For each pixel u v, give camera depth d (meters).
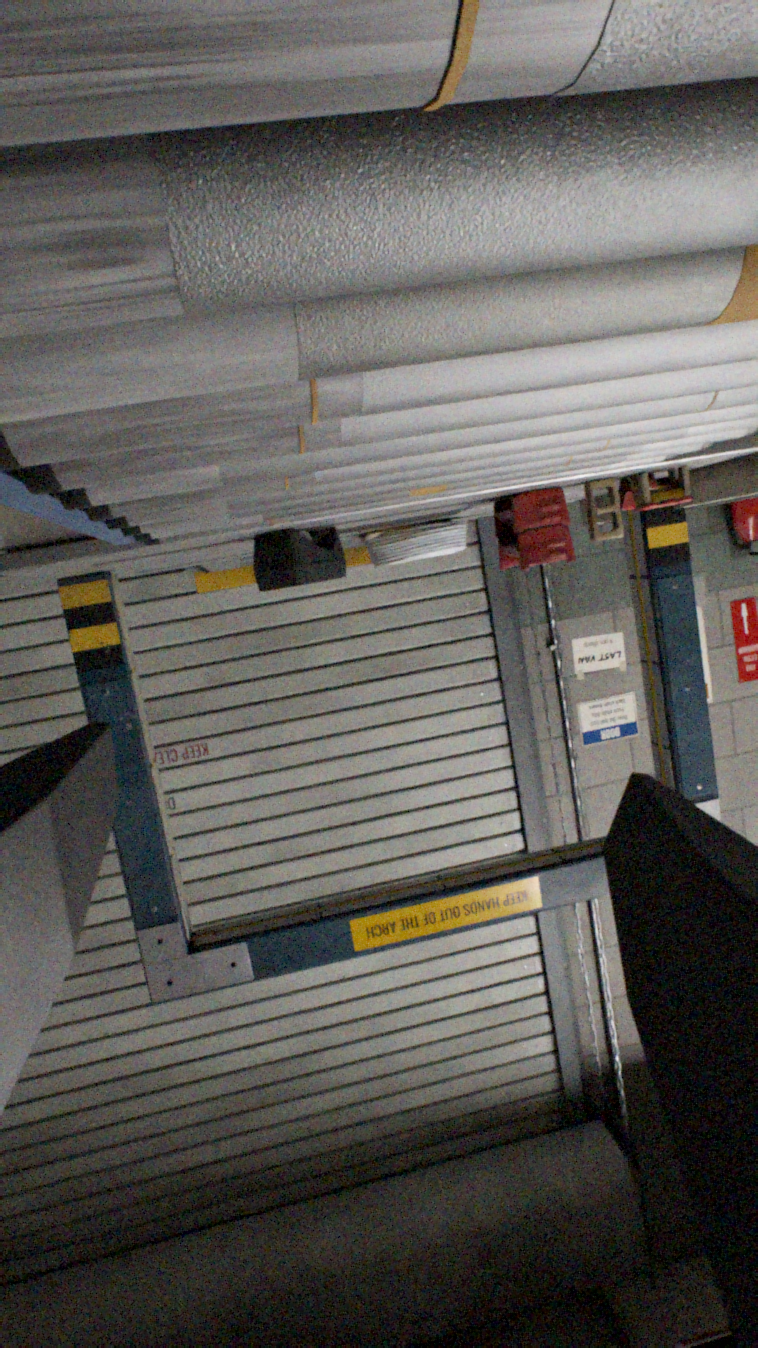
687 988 0.062
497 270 0.189
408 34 0.101
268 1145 2.861
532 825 2.863
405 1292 2.632
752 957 0.055
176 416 0.310
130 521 0.605
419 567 2.724
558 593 2.885
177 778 2.673
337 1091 2.880
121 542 0.836
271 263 0.169
